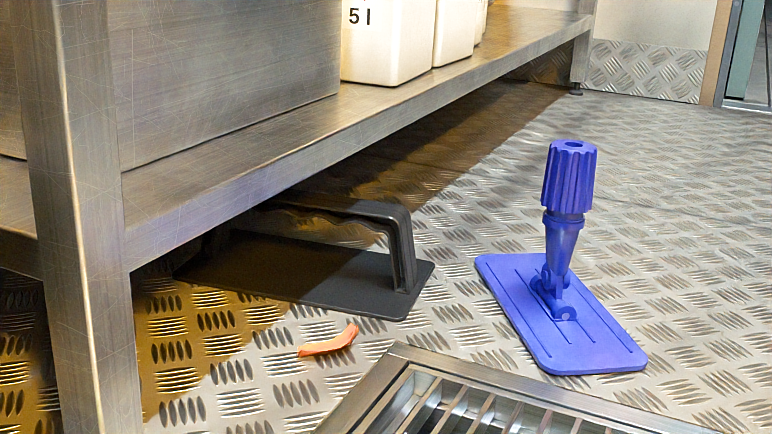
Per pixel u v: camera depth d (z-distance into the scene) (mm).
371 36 821
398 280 764
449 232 925
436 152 1239
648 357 675
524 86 1774
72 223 408
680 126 1484
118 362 457
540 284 763
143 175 528
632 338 705
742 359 678
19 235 431
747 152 1331
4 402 570
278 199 764
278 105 691
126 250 445
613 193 1089
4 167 531
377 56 826
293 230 909
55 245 419
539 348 667
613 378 641
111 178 422
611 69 1734
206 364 633
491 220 969
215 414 571
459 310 742
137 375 476
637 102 1671
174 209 478
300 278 780
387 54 821
